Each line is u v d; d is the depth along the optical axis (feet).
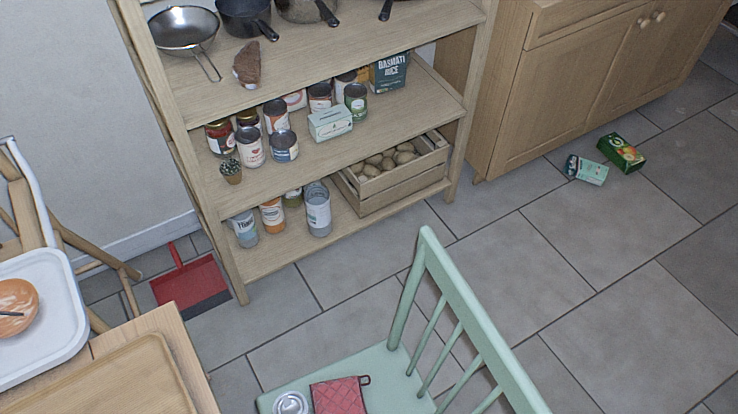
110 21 4.463
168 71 4.293
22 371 3.086
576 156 7.557
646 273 6.547
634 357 5.882
